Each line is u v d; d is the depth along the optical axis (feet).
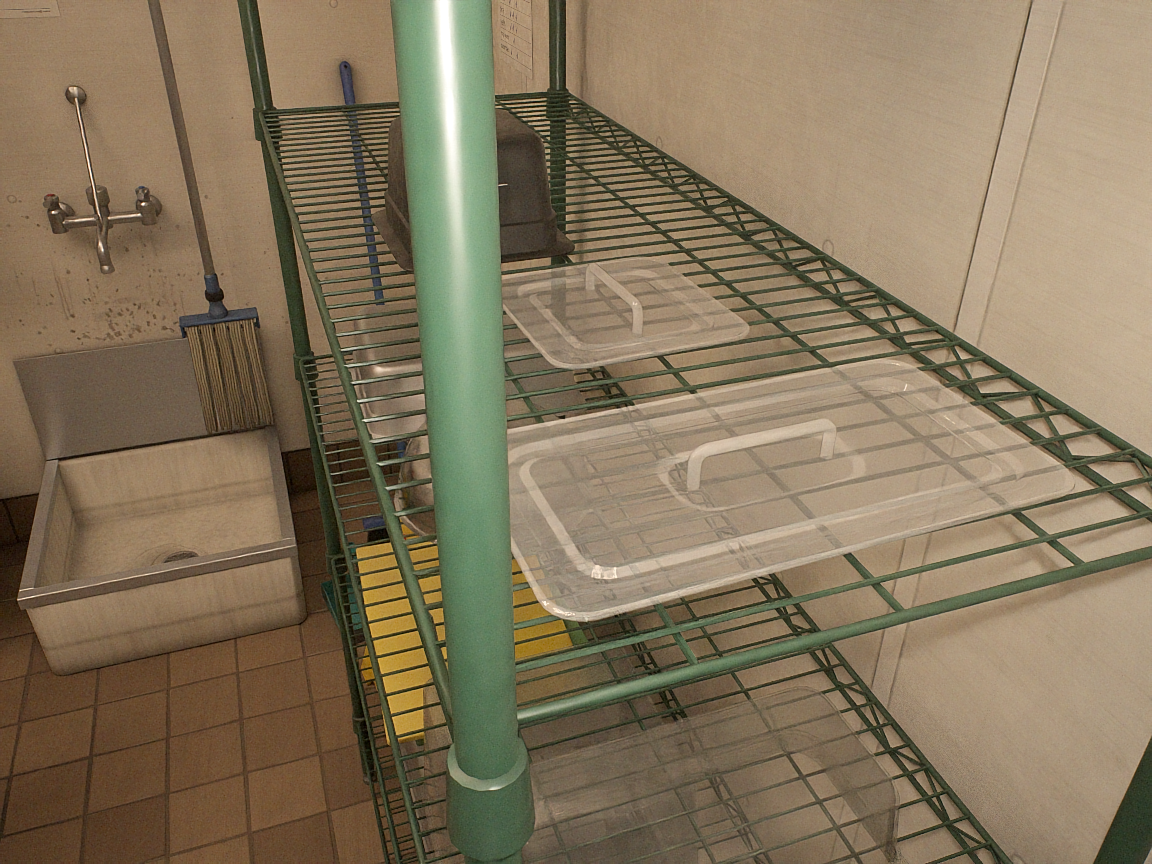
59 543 8.286
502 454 1.014
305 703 7.431
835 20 2.836
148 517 9.176
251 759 6.964
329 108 4.451
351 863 6.261
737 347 3.773
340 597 5.403
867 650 3.255
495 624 1.116
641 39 4.129
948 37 2.416
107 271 7.389
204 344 8.327
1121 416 2.117
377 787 6.767
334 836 6.438
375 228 8.757
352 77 8.056
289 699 7.459
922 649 2.958
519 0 5.610
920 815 3.125
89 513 9.049
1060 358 2.250
